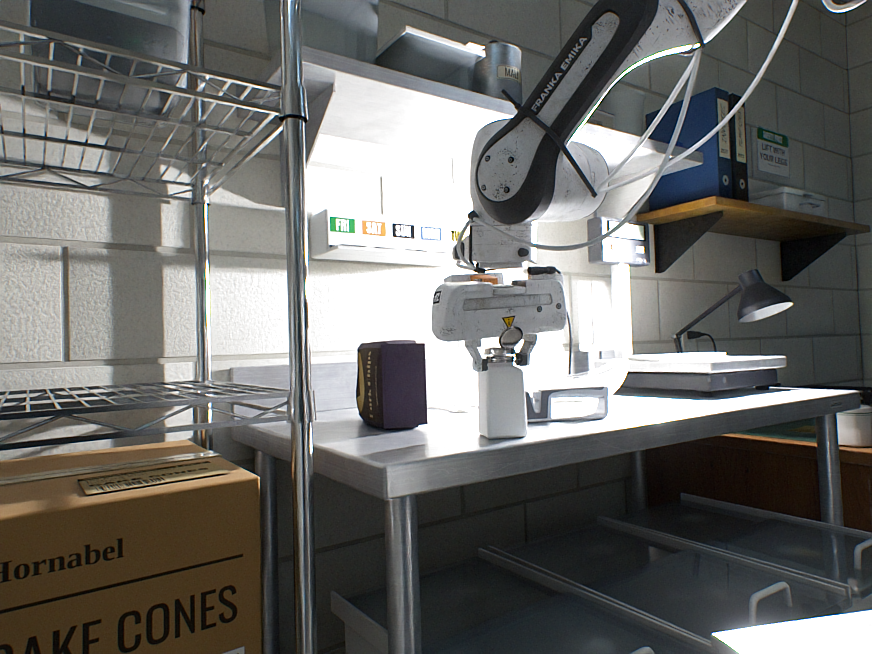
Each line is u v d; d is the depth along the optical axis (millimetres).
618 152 1466
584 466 1688
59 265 1000
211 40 1158
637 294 1857
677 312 1970
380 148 1358
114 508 621
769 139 2353
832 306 2598
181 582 652
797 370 2401
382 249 1190
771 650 475
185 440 1019
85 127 1033
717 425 1006
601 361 1462
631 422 916
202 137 1096
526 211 632
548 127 594
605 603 928
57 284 997
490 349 811
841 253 2669
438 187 1445
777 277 2346
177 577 650
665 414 1001
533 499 1577
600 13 568
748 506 1564
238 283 1163
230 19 1180
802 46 2545
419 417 910
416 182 1410
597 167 690
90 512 609
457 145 1373
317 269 1258
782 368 2336
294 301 692
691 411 1031
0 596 566
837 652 471
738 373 1309
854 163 2754
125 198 1060
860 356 2729
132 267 1060
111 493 646
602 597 949
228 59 1173
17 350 963
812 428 1684
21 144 979
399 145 1360
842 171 2709
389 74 1048
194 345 1113
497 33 1576
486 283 759
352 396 1265
